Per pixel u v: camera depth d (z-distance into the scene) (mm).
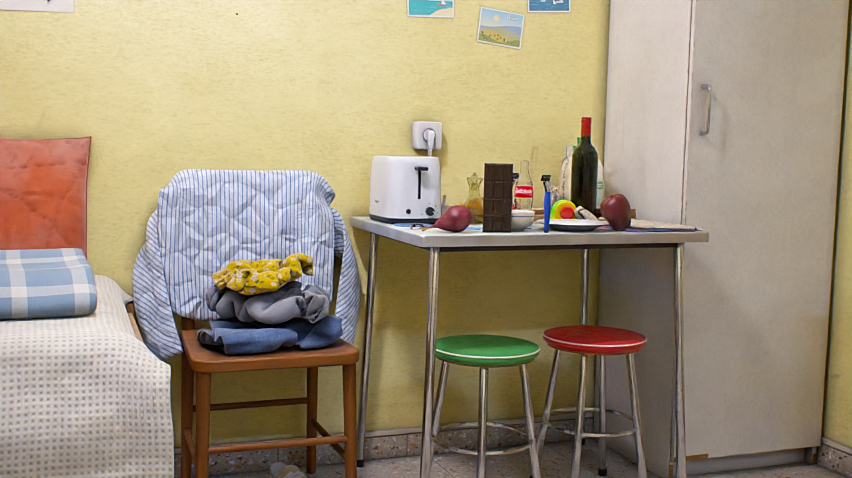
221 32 2638
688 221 2682
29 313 1826
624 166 2962
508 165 2347
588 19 3021
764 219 2771
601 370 2733
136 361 1710
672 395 2744
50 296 1849
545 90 2995
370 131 2813
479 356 2330
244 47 2663
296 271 2364
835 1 2780
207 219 2551
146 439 1694
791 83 2755
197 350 2302
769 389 2840
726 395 2788
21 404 1645
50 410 1657
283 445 2297
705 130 2671
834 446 2887
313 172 2665
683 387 2568
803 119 2783
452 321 2965
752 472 2868
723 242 2730
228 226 2575
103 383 1695
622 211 2444
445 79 2877
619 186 2990
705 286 2724
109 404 1689
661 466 2800
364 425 2829
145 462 1699
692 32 2634
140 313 2525
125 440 1693
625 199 2458
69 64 2512
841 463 2860
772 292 2808
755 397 2825
